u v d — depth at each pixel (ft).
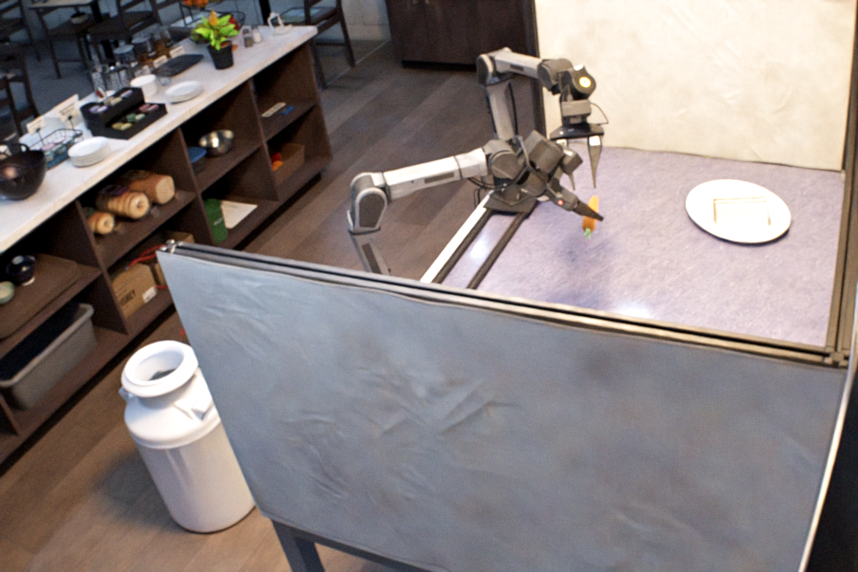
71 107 11.454
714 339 3.171
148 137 11.182
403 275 12.666
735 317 6.342
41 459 10.313
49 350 10.577
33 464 10.249
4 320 9.984
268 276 3.997
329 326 4.001
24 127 20.535
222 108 13.595
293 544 5.585
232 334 4.383
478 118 16.836
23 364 11.353
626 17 8.003
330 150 15.313
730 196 7.297
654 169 8.360
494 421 3.891
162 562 8.751
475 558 4.586
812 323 6.146
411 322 3.745
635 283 6.874
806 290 6.477
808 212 7.374
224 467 8.669
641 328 3.288
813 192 7.636
